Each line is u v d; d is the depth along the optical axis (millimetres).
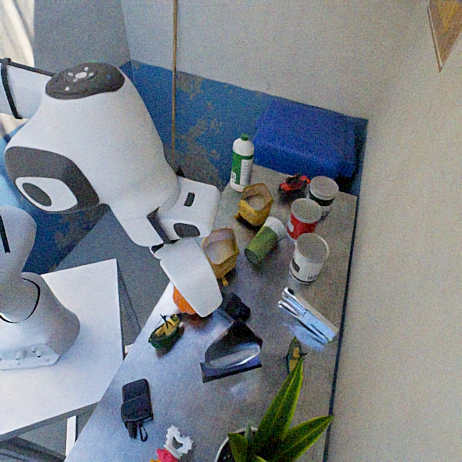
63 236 1933
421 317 446
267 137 1459
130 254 2060
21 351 774
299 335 840
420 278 487
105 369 815
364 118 1705
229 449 559
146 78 2103
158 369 759
